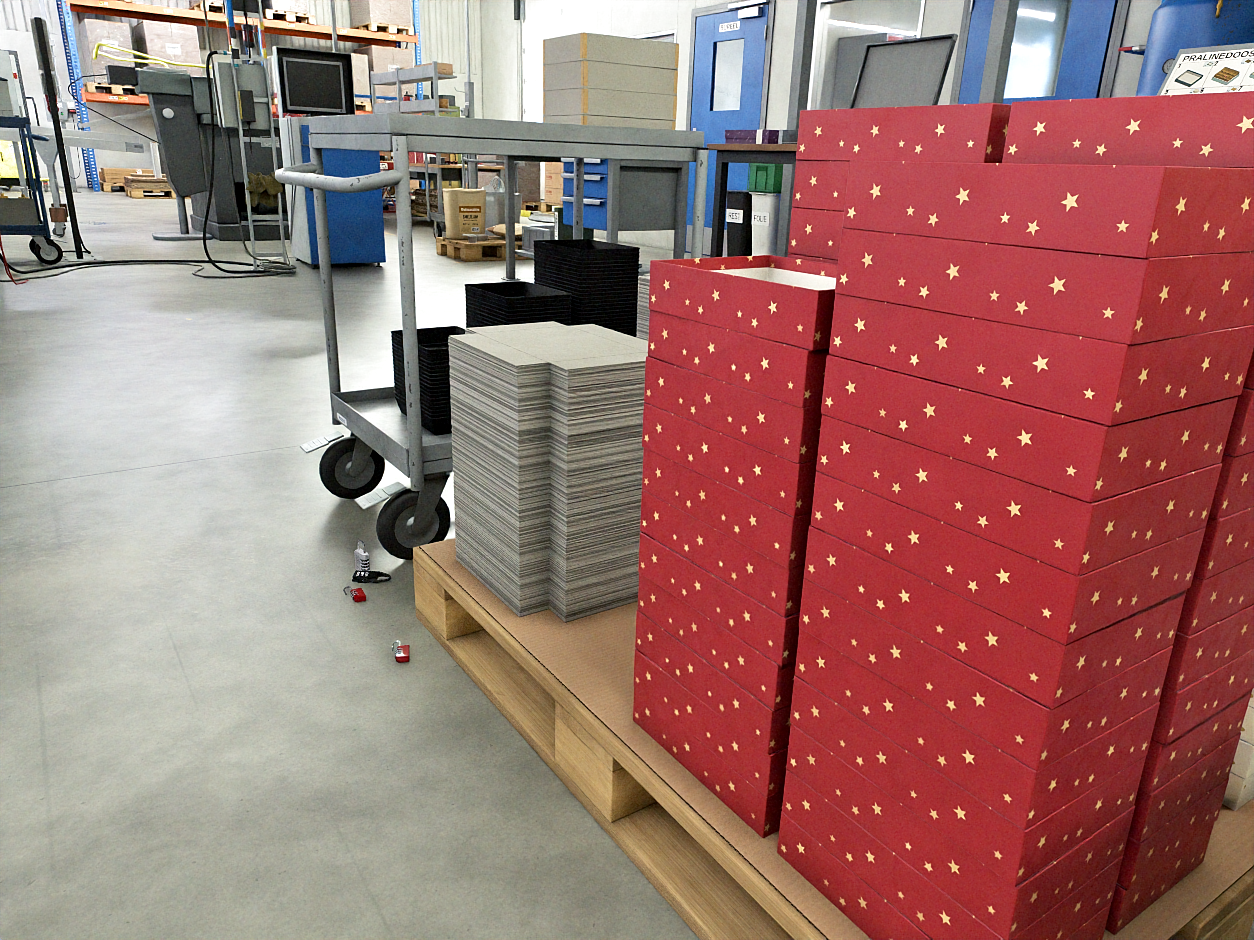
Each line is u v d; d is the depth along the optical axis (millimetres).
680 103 8191
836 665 810
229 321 4400
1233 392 652
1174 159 698
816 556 806
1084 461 584
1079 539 596
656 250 8605
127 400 2999
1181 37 4162
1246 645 822
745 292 832
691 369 919
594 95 1868
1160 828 831
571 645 1303
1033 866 695
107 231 8456
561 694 1196
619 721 1131
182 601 1698
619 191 5083
